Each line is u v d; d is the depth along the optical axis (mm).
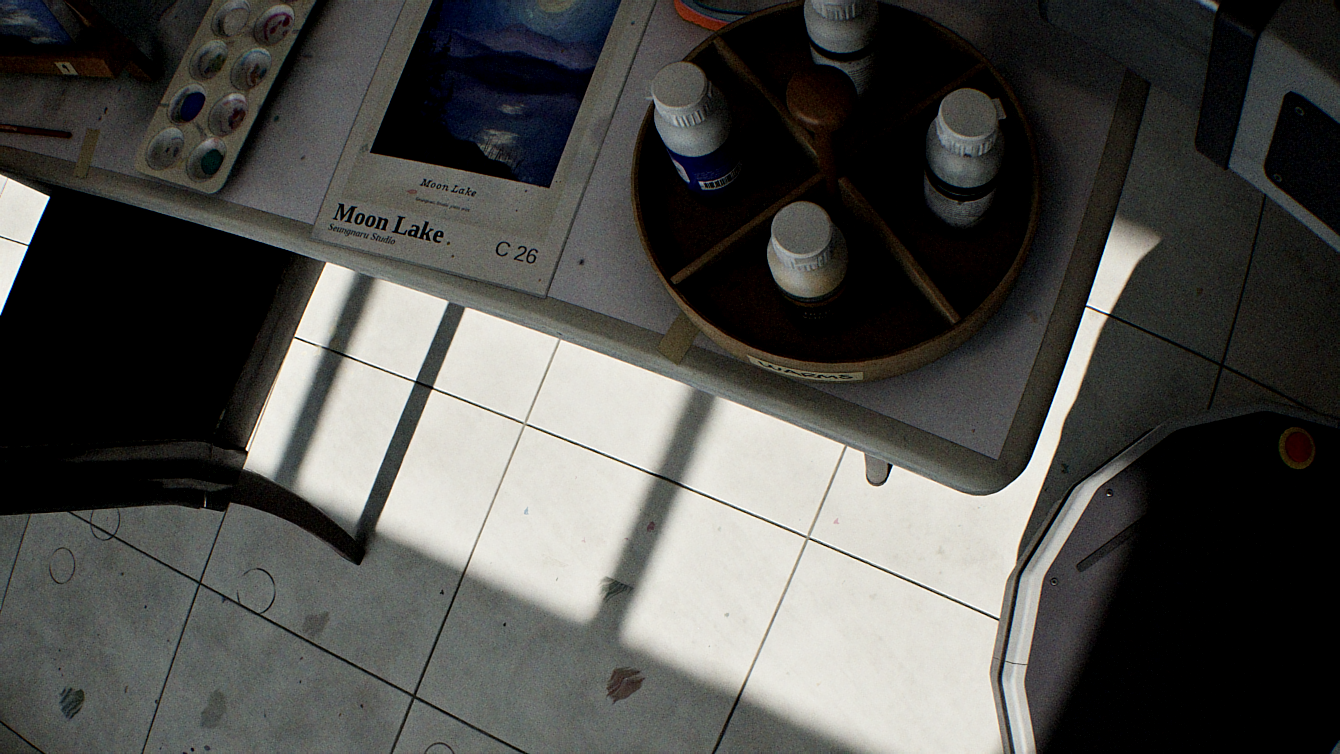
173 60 825
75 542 1786
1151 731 977
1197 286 1170
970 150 472
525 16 709
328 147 764
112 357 1158
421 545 1545
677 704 1409
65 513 1797
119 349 1155
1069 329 582
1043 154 584
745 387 653
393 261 742
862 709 1324
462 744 1517
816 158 584
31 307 1212
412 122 738
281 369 1639
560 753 1465
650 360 679
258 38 780
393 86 745
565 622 1466
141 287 1150
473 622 1514
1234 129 283
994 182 510
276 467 1637
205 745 1676
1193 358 1175
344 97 761
